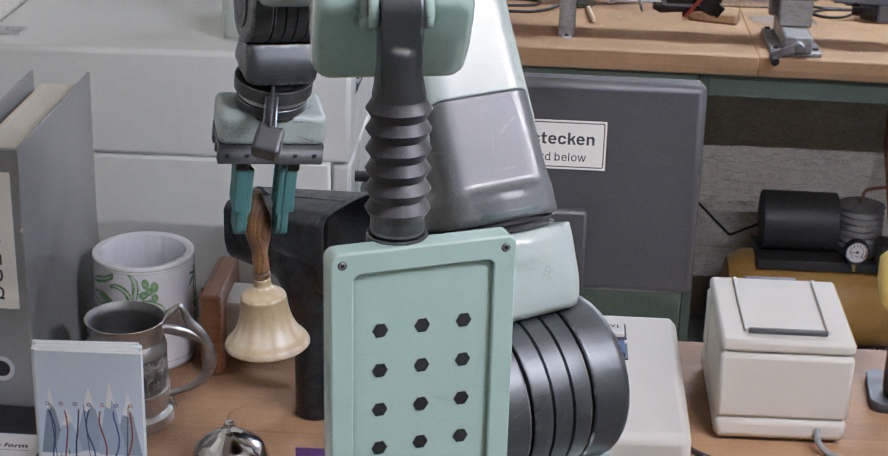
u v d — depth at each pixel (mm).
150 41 2005
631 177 1634
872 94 3553
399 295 932
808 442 1785
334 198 1730
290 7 1394
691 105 1602
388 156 902
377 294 927
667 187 1635
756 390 1759
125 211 2051
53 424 1523
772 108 4175
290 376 1910
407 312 938
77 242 1909
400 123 896
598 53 3521
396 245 921
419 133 901
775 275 3917
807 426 1770
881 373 1917
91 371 1505
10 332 1741
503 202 1060
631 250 1662
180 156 2023
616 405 1085
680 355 1982
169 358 1908
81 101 1896
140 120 2005
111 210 2052
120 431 1525
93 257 1887
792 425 1771
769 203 3887
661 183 1634
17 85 1871
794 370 1747
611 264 1669
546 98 1611
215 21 2098
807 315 1803
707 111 4191
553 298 1083
